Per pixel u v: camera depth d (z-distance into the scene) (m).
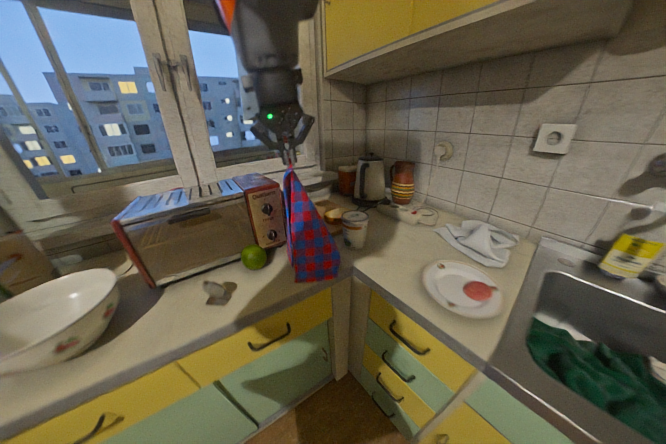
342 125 1.003
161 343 0.305
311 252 0.478
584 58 0.379
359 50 0.628
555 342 0.380
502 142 0.592
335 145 1.024
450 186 0.803
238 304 0.403
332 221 0.709
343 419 0.768
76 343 0.242
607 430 0.171
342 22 0.642
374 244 0.621
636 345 0.334
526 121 0.519
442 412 0.422
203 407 0.446
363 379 0.784
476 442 0.360
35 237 0.427
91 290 0.351
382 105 0.955
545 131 0.466
